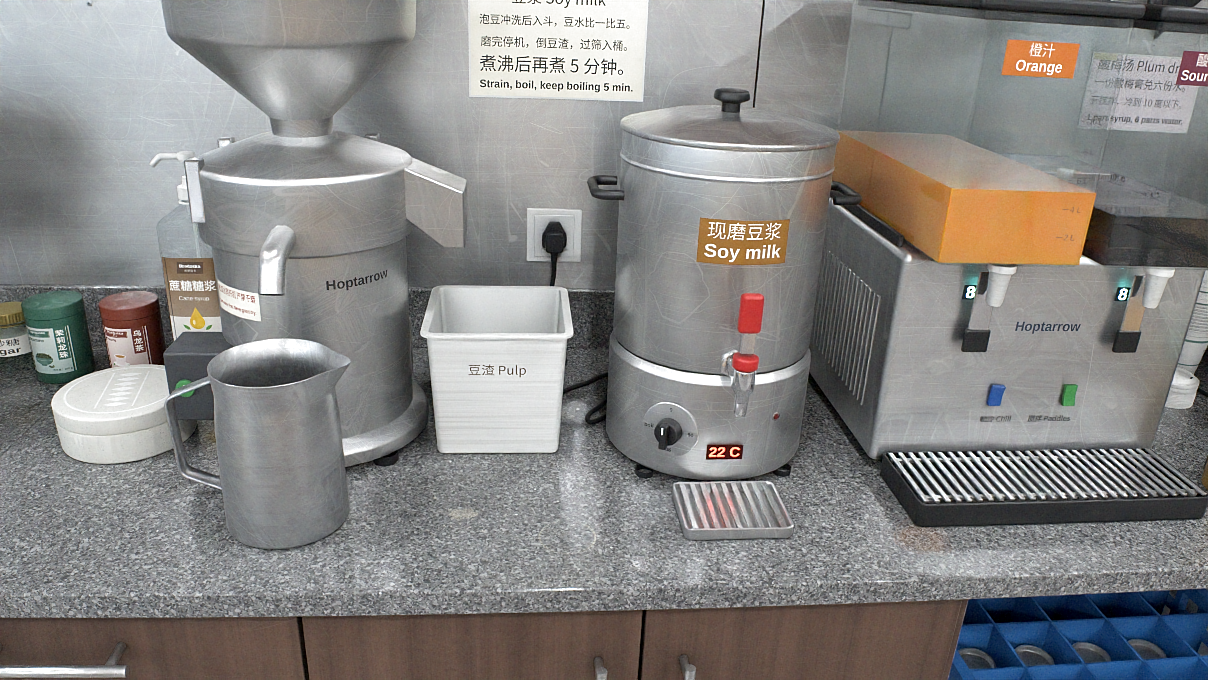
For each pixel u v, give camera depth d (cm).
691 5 129.3
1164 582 96.3
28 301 124.7
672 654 96.9
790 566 94.3
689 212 96.4
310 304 100.3
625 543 97.0
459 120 132.7
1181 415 132.3
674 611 94.7
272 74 92.0
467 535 97.1
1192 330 142.0
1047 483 105.8
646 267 101.9
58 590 85.1
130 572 88.3
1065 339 108.6
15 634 88.8
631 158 100.6
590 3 127.8
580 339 146.5
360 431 108.7
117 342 125.2
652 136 96.0
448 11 126.7
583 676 97.0
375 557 92.7
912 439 112.1
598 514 102.0
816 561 95.2
